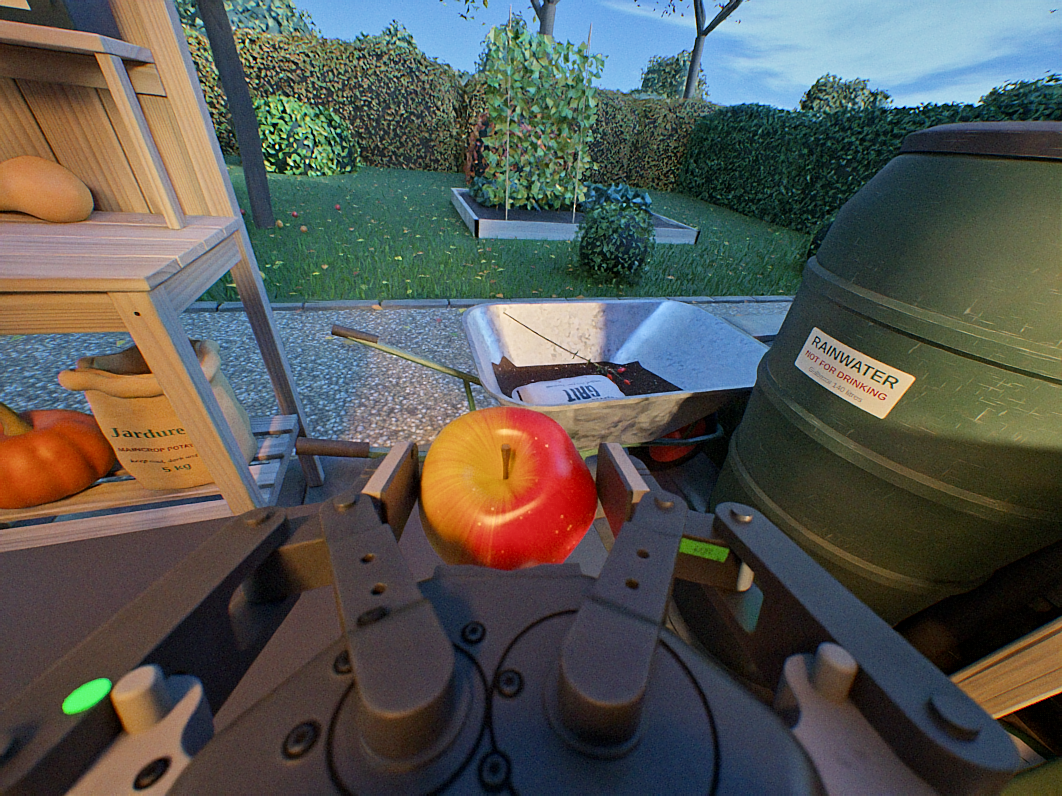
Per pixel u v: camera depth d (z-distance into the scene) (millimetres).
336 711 52
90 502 813
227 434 707
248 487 771
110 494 834
